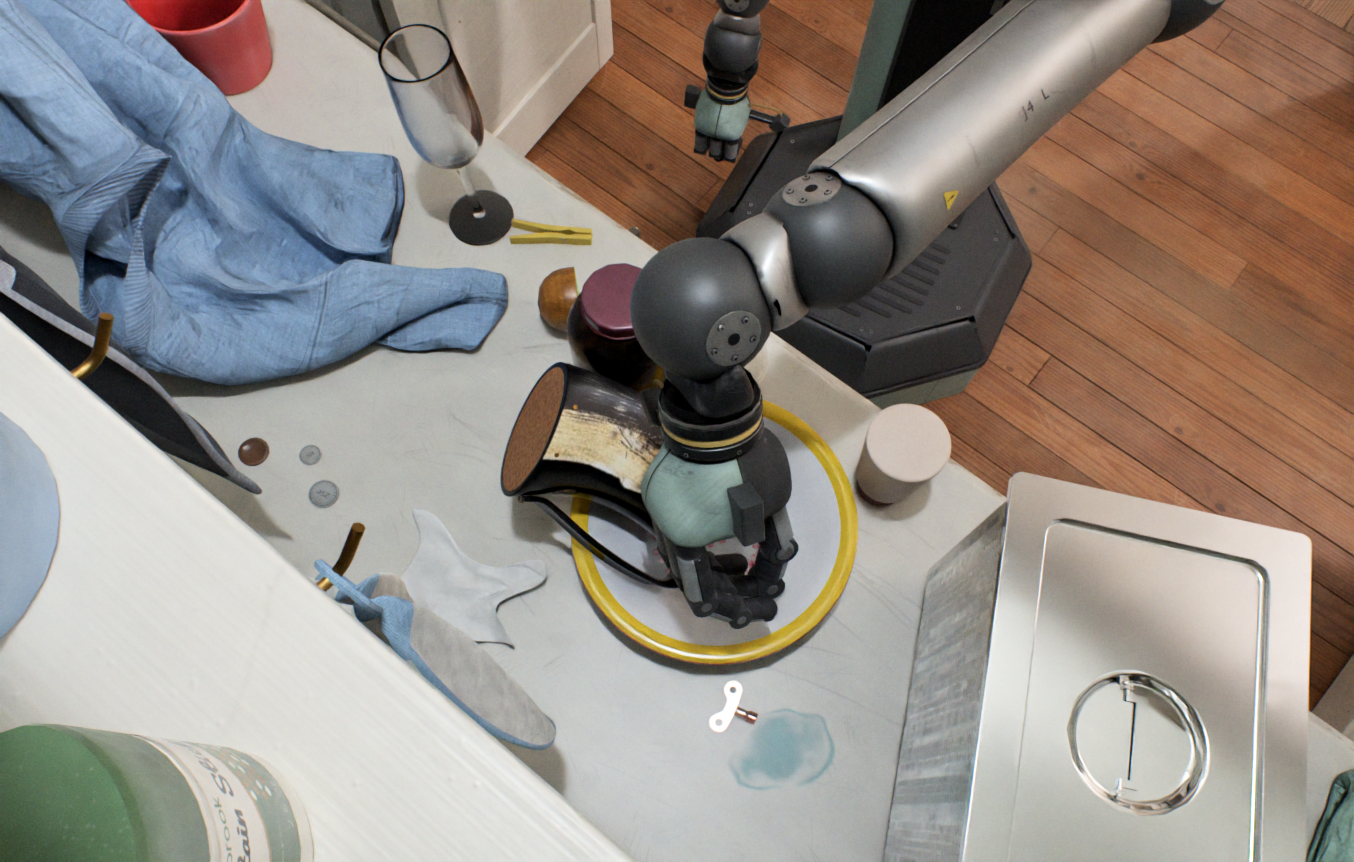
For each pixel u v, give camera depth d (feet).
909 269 5.422
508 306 2.931
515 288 2.952
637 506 2.455
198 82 2.743
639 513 2.474
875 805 2.488
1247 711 1.851
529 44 5.861
